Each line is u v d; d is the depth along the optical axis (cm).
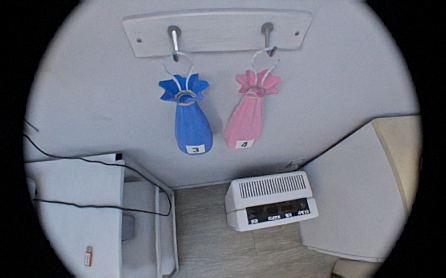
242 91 29.8
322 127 61.0
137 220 73.0
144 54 24.5
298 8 22.2
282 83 36.9
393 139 50.8
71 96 30.7
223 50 26.0
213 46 25.2
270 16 21.8
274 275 103.1
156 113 40.5
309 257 108.0
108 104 34.9
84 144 48.3
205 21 21.5
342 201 72.9
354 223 65.8
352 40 27.7
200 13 20.6
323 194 86.8
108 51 24.2
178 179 100.6
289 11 21.9
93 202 42.9
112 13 19.4
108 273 36.3
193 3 20.3
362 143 60.2
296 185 71.6
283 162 98.2
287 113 48.8
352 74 36.3
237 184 70.8
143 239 70.0
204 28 22.4
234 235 112.5
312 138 69.7
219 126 50.3
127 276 63.5
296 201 68.9
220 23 22.0
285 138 65.7
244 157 80.0
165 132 49.1
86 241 38.8
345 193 70.9
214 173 99.3
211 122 47.6
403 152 49.0
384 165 51.3
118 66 27.0
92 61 25.1
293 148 77.9
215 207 119.3
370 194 57.6
